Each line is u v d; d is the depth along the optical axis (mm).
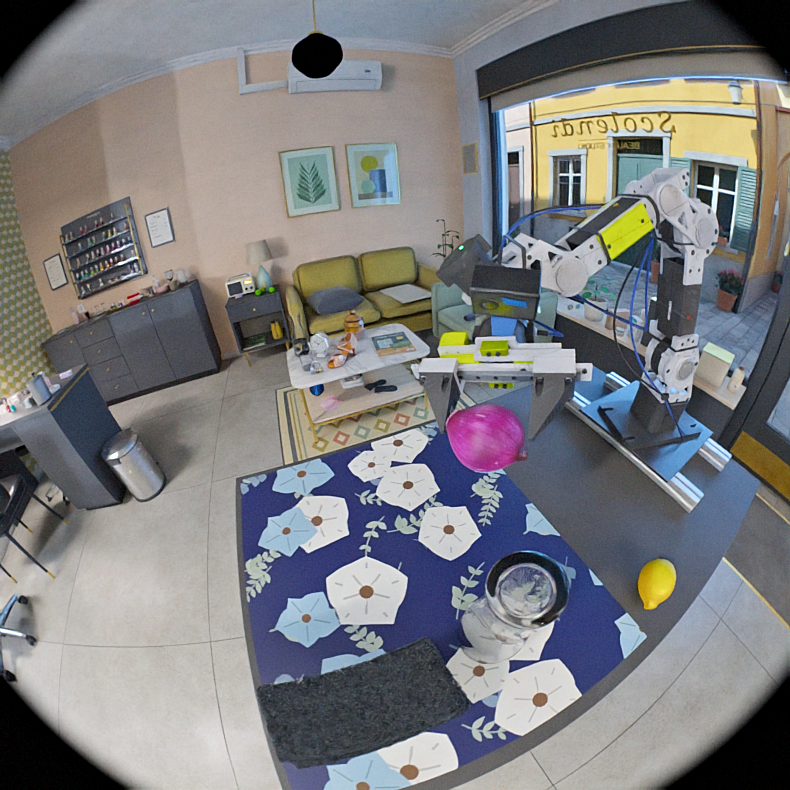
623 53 842
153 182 1795
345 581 346
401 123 2324
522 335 331
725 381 1095
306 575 353
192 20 875
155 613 807
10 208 1089
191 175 1916
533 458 502
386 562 369
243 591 327
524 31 1276
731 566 676
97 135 1321
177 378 2383
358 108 2129
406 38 1746
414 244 3003
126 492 1372
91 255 1795
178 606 860
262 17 1117
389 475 504
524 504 424
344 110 2102
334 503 460
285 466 535
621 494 402
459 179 2803
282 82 1746
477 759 142
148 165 1700
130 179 1683
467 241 358
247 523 426
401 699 184
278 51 1594
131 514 1240
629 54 815
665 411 416
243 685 634
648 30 610
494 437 250
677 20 427
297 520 433
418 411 1907
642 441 433
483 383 2117
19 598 541
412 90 2169
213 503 1355
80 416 1125
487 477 480
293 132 2065
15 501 719
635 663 187
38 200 1282
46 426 899
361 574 355
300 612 307
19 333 1381
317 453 1651
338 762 146
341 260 2583
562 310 2011
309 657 256
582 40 994
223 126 1810
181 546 1118
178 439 1803
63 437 964
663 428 437
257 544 393
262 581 342
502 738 158
